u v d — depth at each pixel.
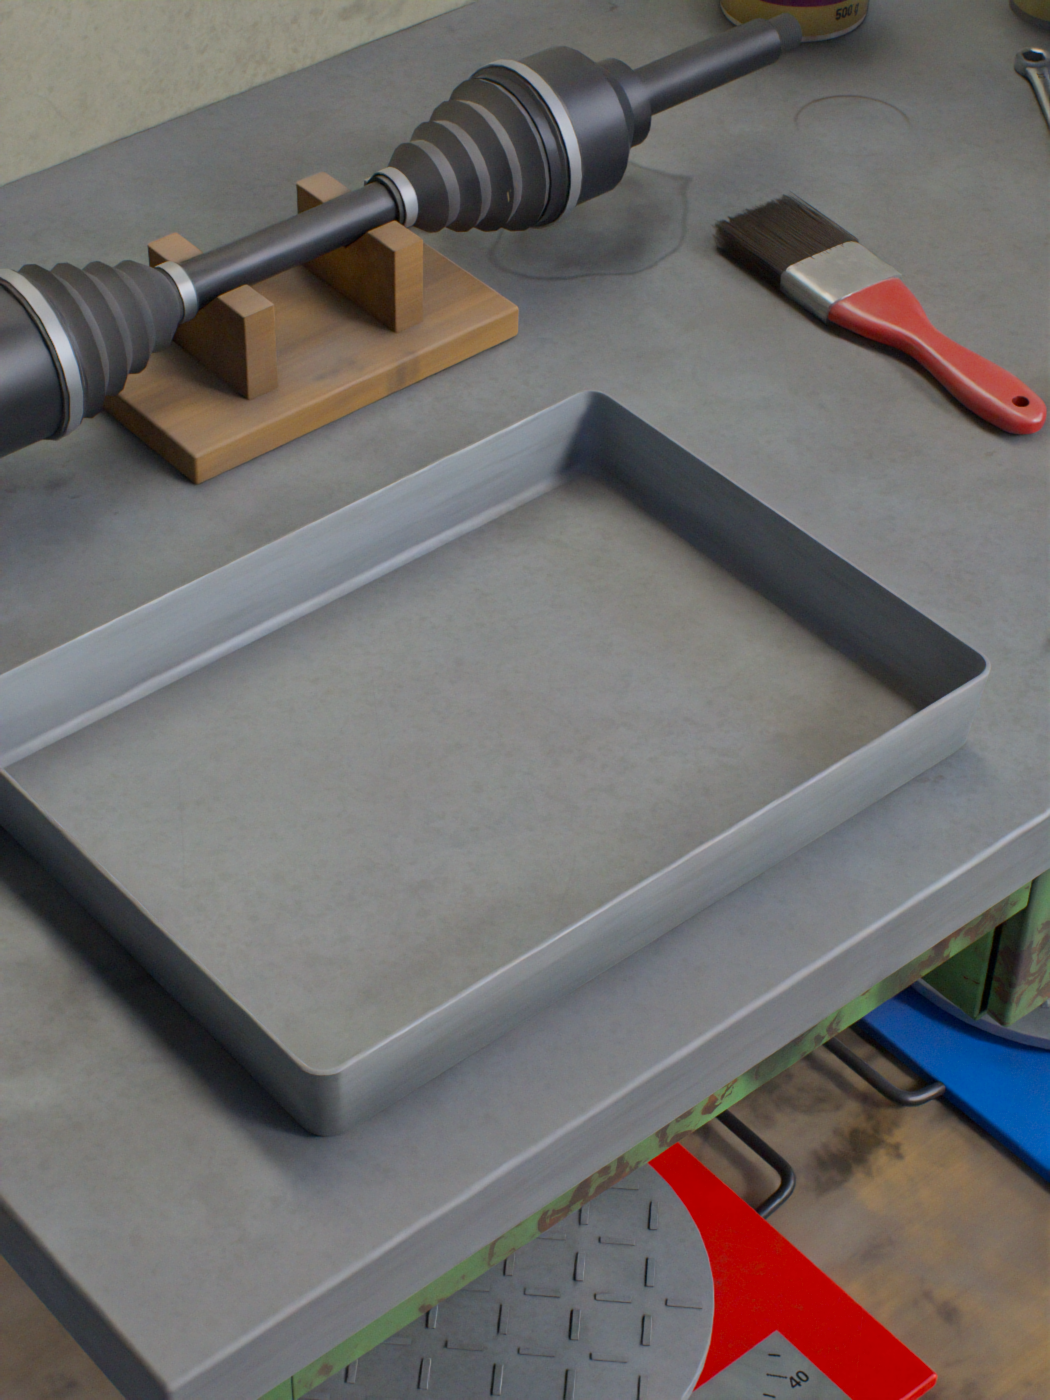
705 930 1.132
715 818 1.174
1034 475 1.359
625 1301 1.745
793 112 1.607
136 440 1.366
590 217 1.522
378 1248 1.014
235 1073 1.072
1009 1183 1.861
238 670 1.237
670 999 1.105
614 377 1.413
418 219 1.413
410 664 1.243
